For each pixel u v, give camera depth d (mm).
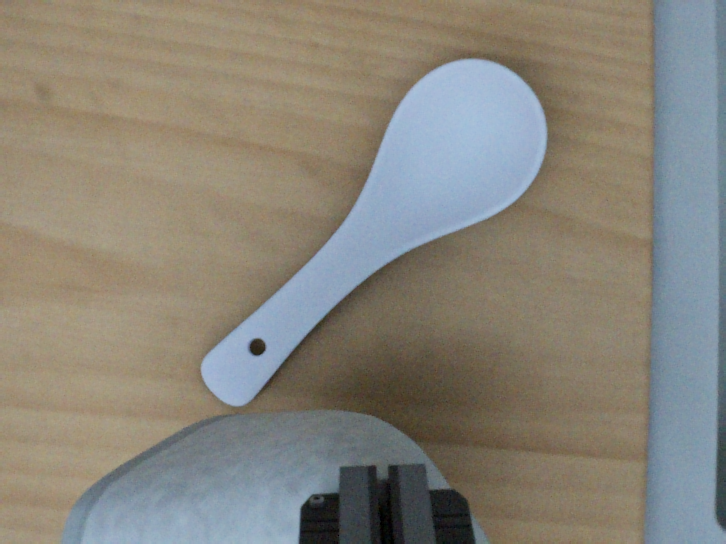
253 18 479
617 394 457
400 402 446
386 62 481
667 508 468
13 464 423
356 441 284
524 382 454
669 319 489
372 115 474
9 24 466
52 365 434
